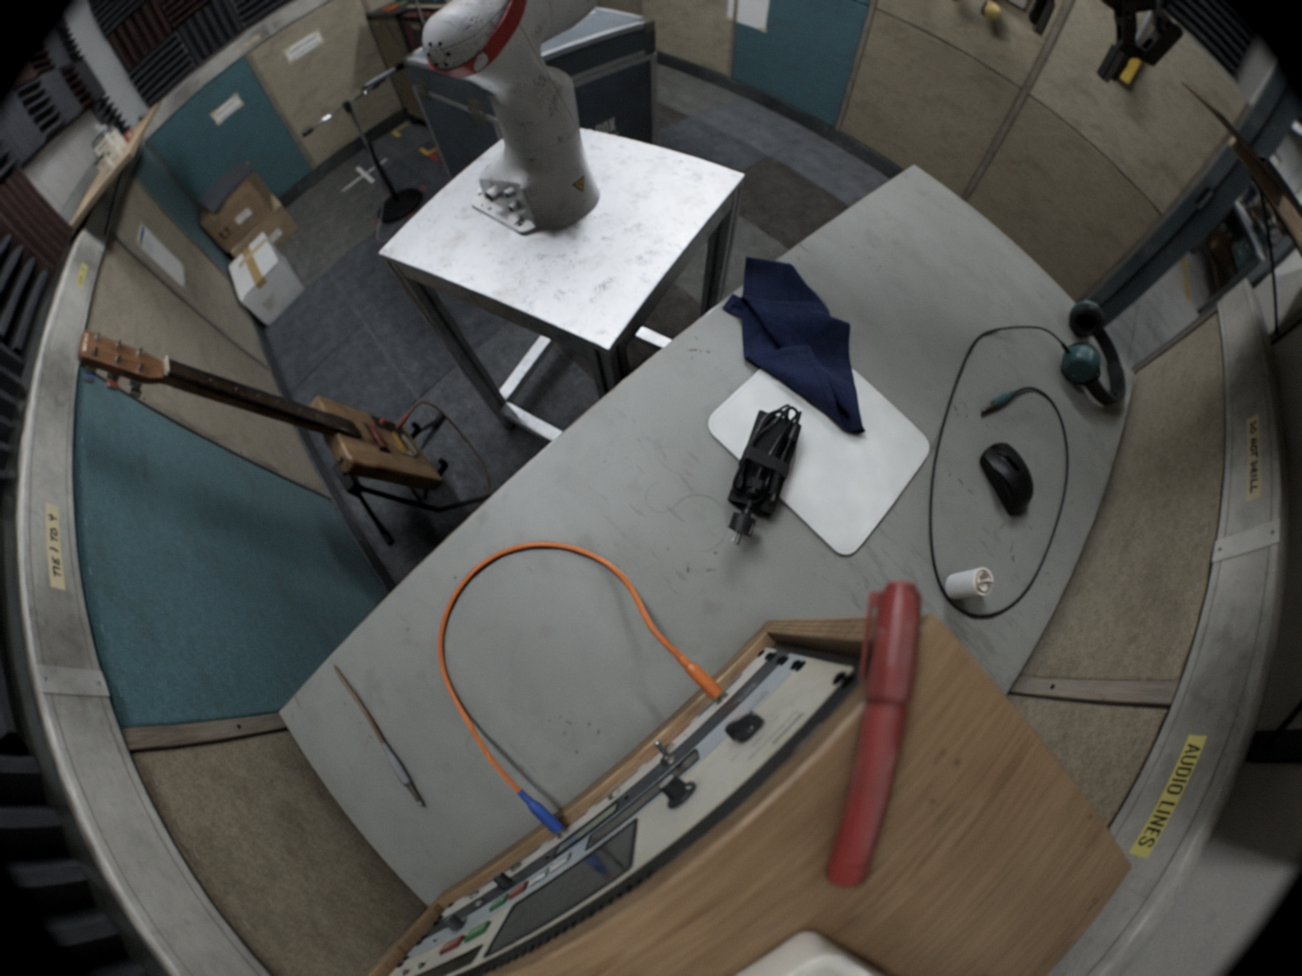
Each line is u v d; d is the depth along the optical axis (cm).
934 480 52.8
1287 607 10.9
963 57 97.2
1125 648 31.0
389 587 118.0
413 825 41.5
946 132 131.7
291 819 34.7
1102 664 33.1
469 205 66.5
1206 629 19.7
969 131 122.9
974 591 42.9
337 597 88.5
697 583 50.0
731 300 60.2
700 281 152.3
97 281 42.8
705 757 29.5
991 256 64.7
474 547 51.4
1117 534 44.4
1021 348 58.9
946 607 48.3
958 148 133.4
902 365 57.5
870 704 15.3
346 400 142.3
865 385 56.1
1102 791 21.3
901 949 12.3
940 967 11.5
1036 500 51.7
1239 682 12.5
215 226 133.7
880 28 111.1
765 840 14.8
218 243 141.8
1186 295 169.7
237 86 101.9
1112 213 94.7
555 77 41.8
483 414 139.1
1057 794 14.1
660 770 34.6
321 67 131.3
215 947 11.2
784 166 173.0
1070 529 50.3
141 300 62.1
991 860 13.5
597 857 25.1
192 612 43.0
